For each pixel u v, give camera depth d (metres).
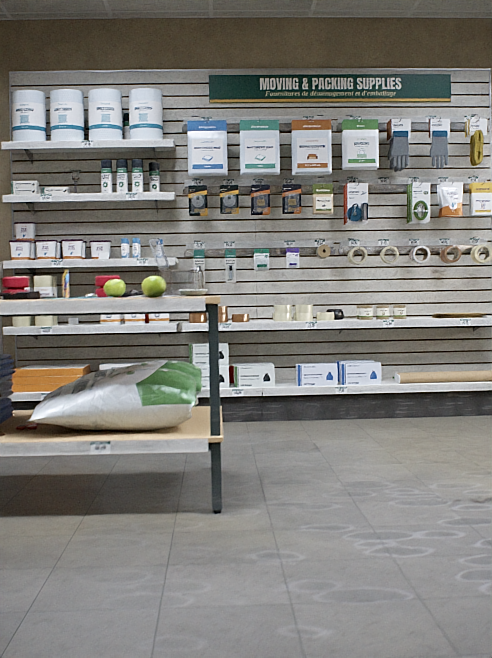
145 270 4.986
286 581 2.029
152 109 4.699
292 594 1.939
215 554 2.255
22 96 4.658
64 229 4.944
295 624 1.759
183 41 4.951
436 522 2.527
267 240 4.997
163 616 1.816
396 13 4.937
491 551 2.228
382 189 5.001
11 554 2.278
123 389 2.717
